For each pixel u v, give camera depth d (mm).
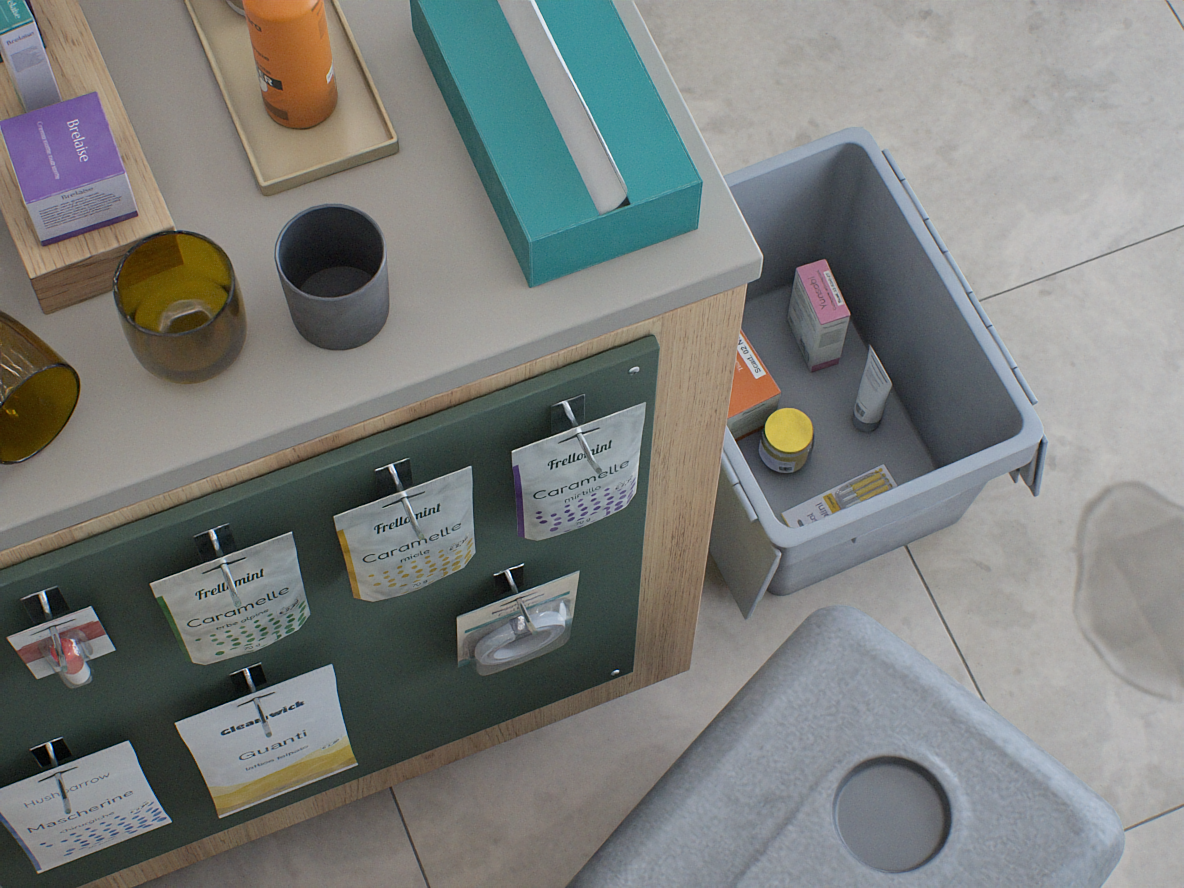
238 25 1626
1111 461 2485
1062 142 2661
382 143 1569
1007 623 2403
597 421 1587
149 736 1825
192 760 1908
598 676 2134
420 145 1588
